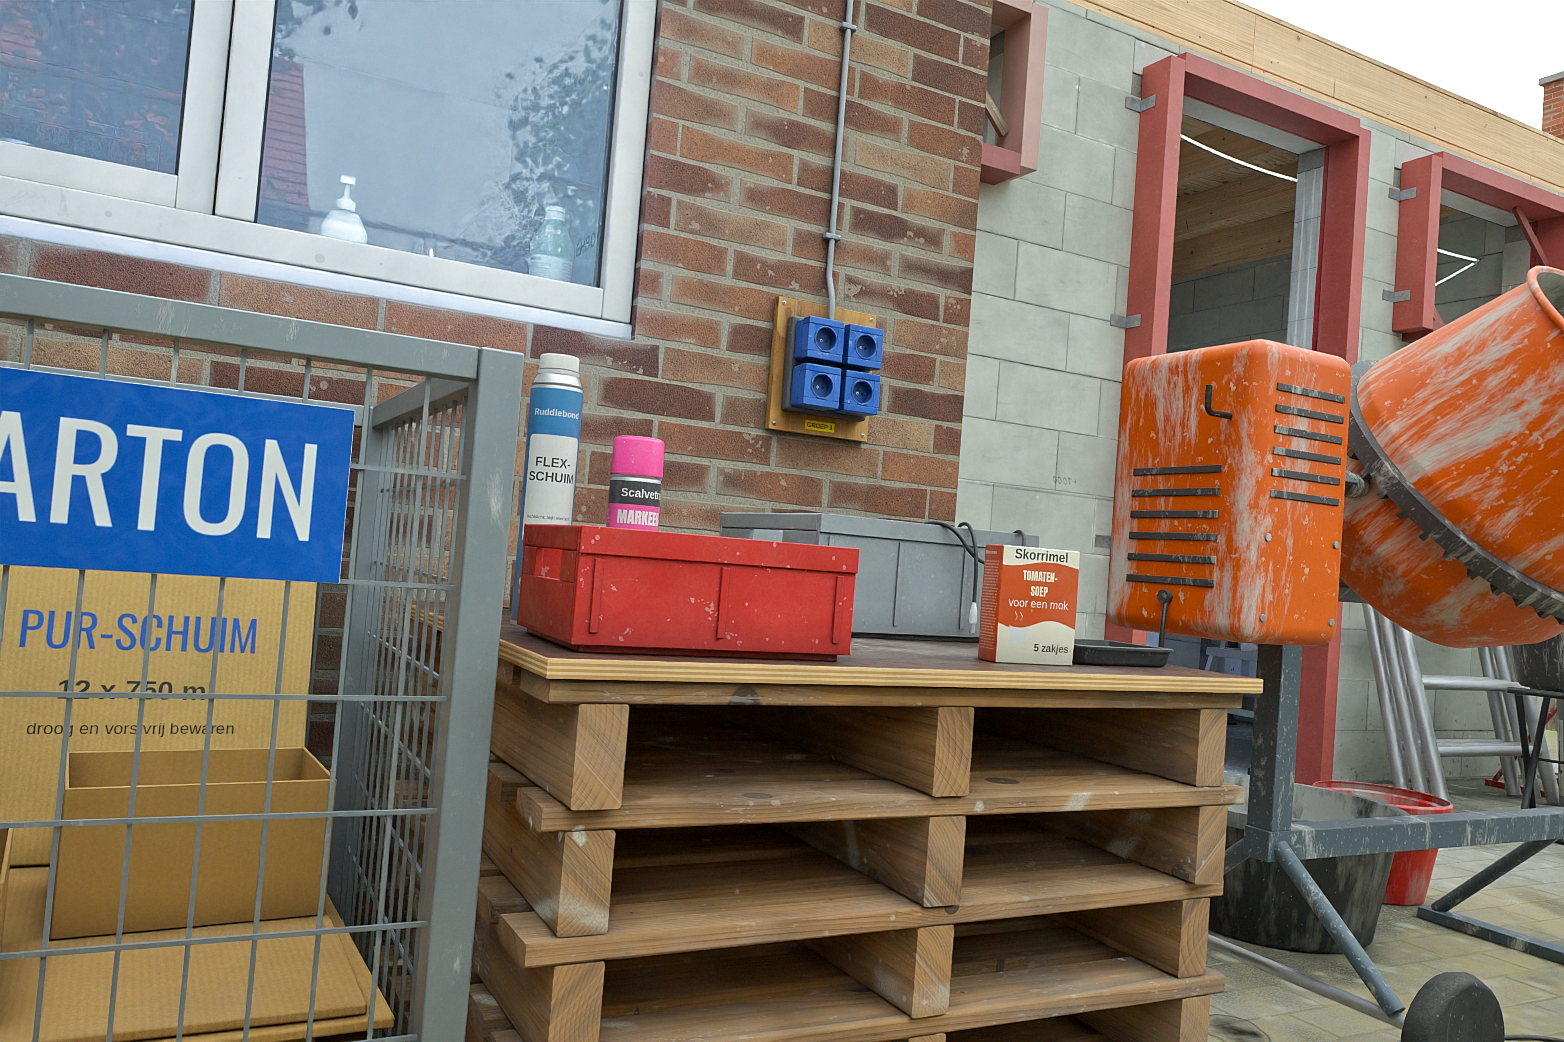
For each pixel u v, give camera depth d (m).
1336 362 1.769
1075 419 3.840
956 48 2.163
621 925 1.081
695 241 1.914
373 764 1.447
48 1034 0.937
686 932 1.084
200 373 1.570
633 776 1.199
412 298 1.720
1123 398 1.930
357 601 1.600
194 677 1.467
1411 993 2.117
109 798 1.162
